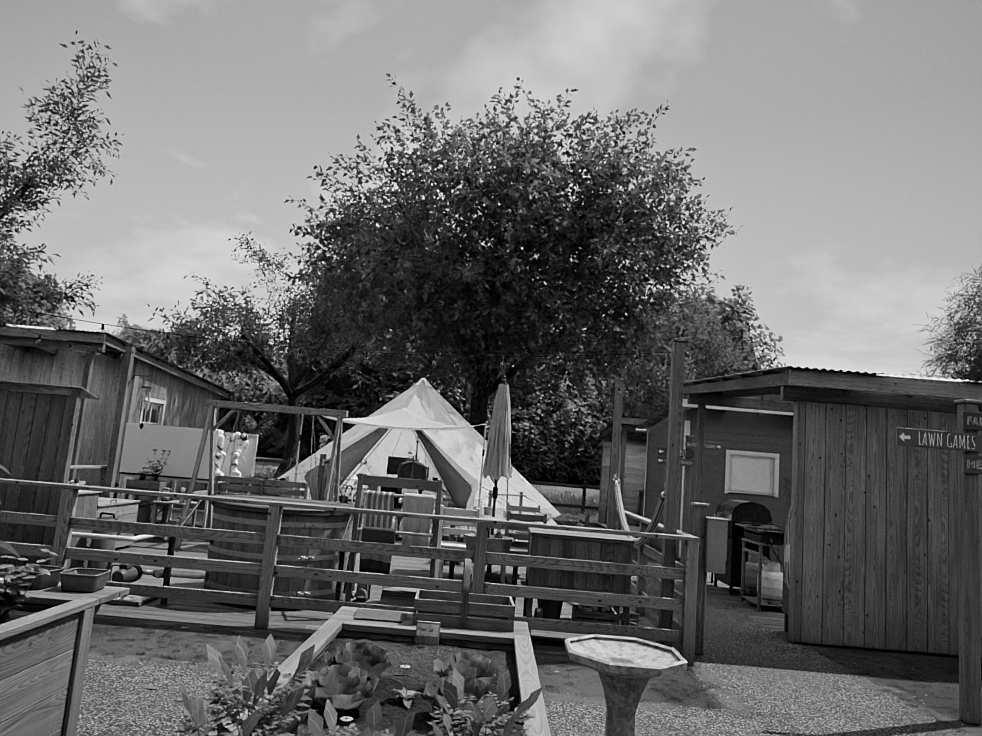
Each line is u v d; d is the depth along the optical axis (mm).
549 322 17134
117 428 9175
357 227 17969
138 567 6279
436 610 2855
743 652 6050
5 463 6016
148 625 5361
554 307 16424
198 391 16132
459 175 17610
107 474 9096
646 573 5586
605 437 20022
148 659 4544
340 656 2181
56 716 2660
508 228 15705
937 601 6580
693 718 4283
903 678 5636
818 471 6746
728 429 12775
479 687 1986
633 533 5598
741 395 9771
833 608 6576
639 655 3136
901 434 4838
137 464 10259
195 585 6932
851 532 6668
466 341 18589
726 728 4157
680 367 5931
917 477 6736
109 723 3505
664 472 14126
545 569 5702
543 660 5295
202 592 5578
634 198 17676
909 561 6631
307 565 6293
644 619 7078
